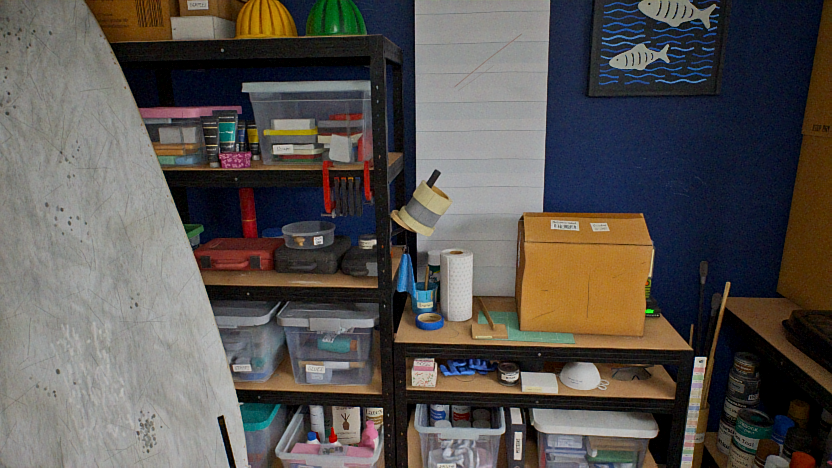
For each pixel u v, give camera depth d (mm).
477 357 1616
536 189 1888
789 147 1868
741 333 1744
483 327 1681
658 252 2007
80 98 1366
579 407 1629
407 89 1935
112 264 1346
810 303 1782
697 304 2046
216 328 1464
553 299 1634
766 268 1986
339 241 1803
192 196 2118
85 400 1312
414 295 1569
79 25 1411
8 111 1291
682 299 2046
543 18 1784
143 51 1466
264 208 2104
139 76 2012
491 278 1961
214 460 1475
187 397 1428
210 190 2105
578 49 1847
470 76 1839
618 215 1657
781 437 1816
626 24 1784
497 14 1795
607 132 1910
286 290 1617
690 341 1933
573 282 1611
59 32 1385
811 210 1782
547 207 2001
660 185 1942
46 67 1350
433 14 1814
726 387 2124
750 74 1818
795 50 1786
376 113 1450
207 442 1461
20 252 1260
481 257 1950
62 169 1319
